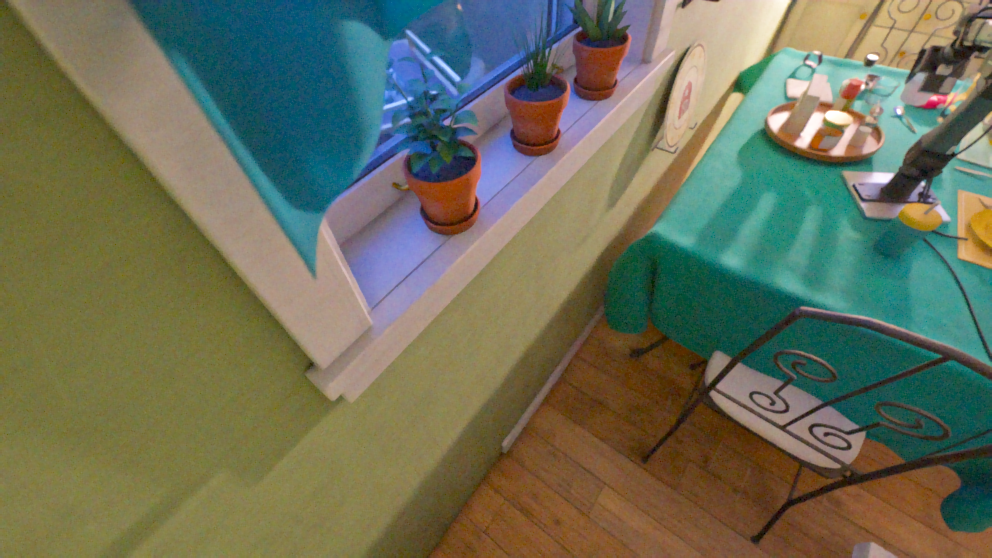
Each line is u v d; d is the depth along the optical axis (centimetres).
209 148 26.0
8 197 21.4
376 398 60.8
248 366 38.9
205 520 43.6
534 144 66.1
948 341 87.7
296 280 36.3
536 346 121.8
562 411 159.0
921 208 95.1
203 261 31.0
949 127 97.1
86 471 31.1
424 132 46.5
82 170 23.2
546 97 62.6
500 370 103.9
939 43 214.6
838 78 157.8
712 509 135.1
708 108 176.2
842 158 122.8
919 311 92.7
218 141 26.2
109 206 24.9
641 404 158.7
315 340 41.7
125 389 30.6
